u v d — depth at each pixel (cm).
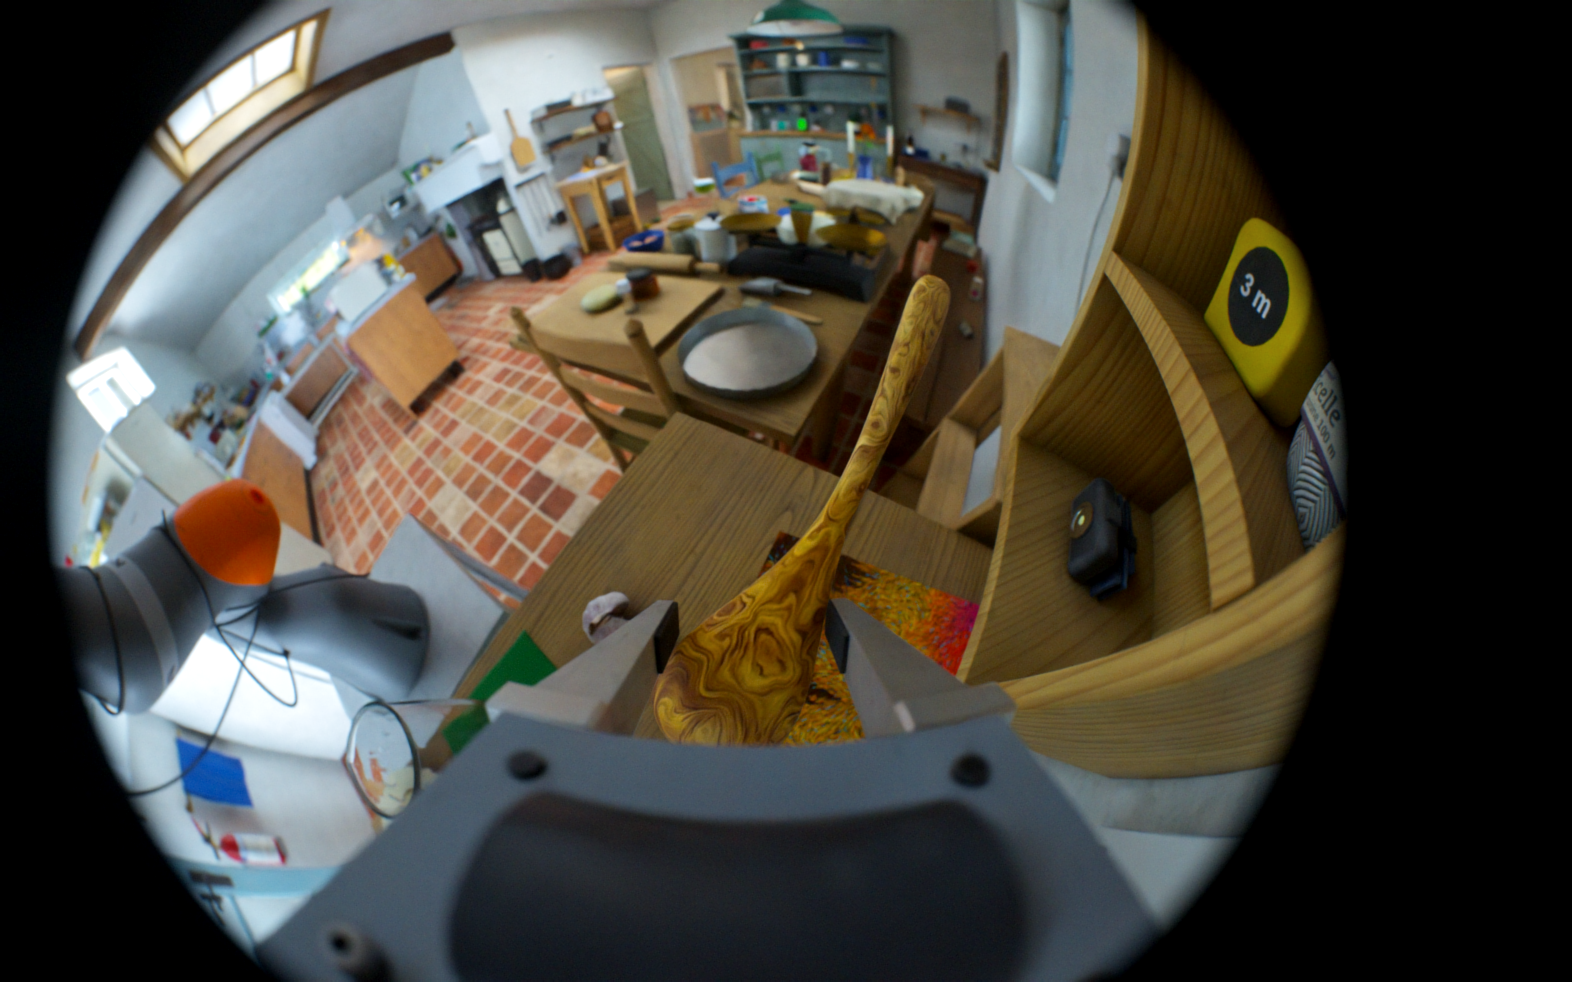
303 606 30.3
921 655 8.4
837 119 229.2
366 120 135.3
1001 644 13.7
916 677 7.4
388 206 271.3
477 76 134.5
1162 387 9.0
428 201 272.8
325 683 86.1
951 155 197.8
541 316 96.1
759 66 197.5
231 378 195.2
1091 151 18.9
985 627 14.4
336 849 45.2
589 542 42.7
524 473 169.6
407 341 191.5
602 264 301.9
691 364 72.6
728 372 69.4
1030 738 9.4
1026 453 19.0
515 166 220.9
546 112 190.5
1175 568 9.5
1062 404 15.7
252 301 185.6
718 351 73.5
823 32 65.1
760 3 137.8
